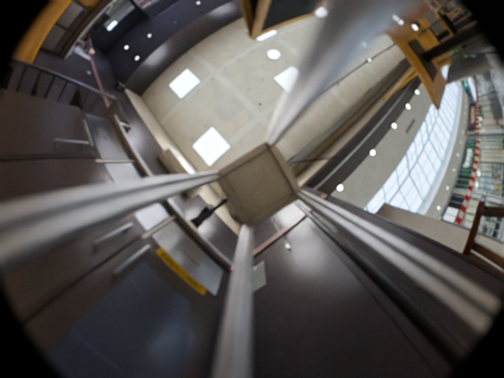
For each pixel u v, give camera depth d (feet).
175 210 2.238
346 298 1.518
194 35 7.327
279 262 3.559
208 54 8.547
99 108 3.525
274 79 8.906
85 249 0.625
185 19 5.926
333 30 0.205
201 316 1.148
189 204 6.025
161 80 8.771
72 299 0.273
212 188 9.916
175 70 8.684
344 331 1.082
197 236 2.295
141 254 1.162
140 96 8.877
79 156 0.961
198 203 6.803
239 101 9.147
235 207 2.268
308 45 0.299
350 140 7.019
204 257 2.122
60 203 0.173
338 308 1.466
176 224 2.129
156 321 0.743
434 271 0.225
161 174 5.579
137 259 1.077
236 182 2.344
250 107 9.206
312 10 1.400
